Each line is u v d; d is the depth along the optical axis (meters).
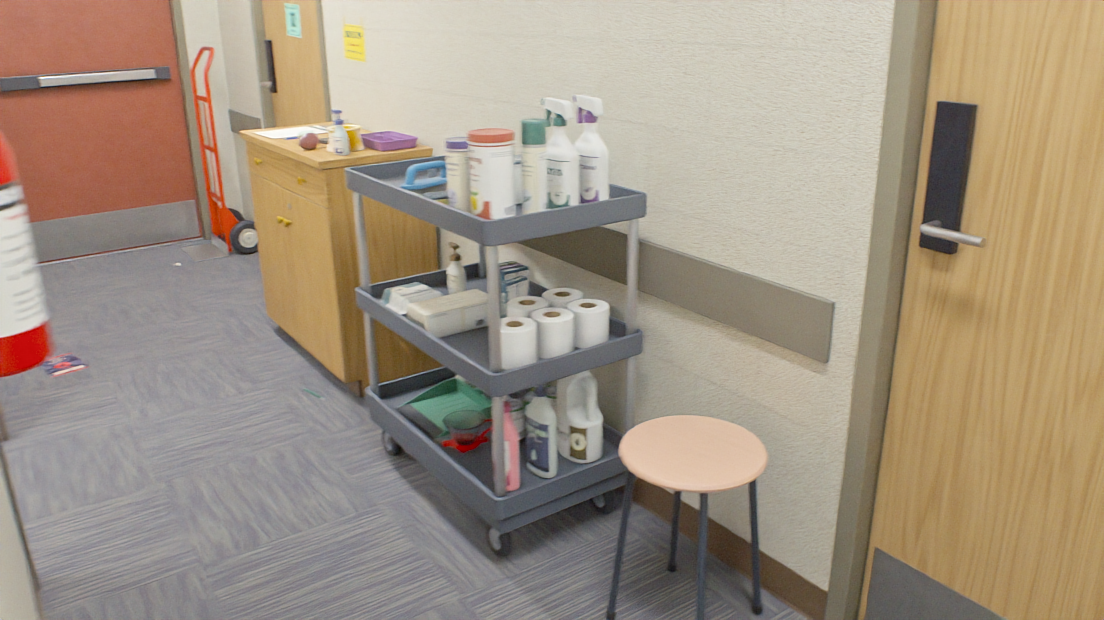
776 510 2.029
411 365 3.254
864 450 1.764
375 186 2.289
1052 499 1.502
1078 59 1.322
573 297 2.302
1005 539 1.594
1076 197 1.368
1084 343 1.404
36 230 4.781
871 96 1.597
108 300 4.239
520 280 2.375
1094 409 1.411
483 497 2.132
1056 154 1.380
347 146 2.914
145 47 4.856
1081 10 1.303
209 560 2.242
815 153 1.731
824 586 1.949
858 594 1.915
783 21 1.727
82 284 4.490
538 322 2.144
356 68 3.504
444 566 2.215
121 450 2.802
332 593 2.115
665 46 2.019
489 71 2.675
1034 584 1.562
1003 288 1.502
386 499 2.517
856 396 1.754
